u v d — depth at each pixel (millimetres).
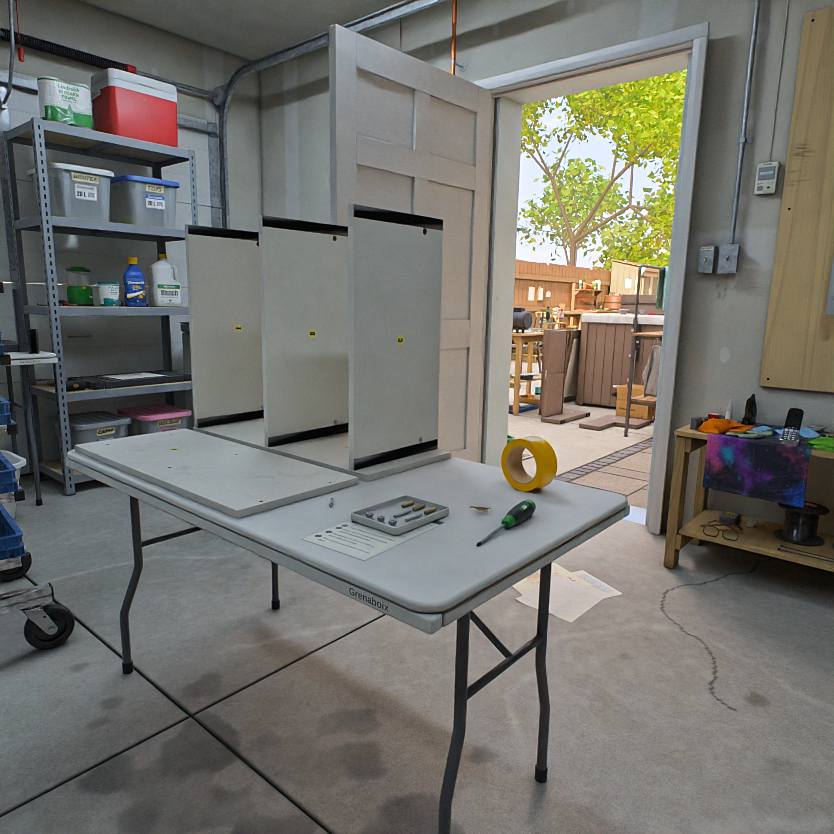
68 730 1468
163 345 3879
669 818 1250
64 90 2994
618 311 13595
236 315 1852
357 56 2440
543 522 1129
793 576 2389
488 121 3073
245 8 3489
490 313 3329
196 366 1777
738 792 1320
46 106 2964
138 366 3905
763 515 2581
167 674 1694
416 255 1446
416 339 1486
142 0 3418
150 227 3306
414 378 1500
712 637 1937
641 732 1500
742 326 2541
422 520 1092
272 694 1617
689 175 2514
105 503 3072
